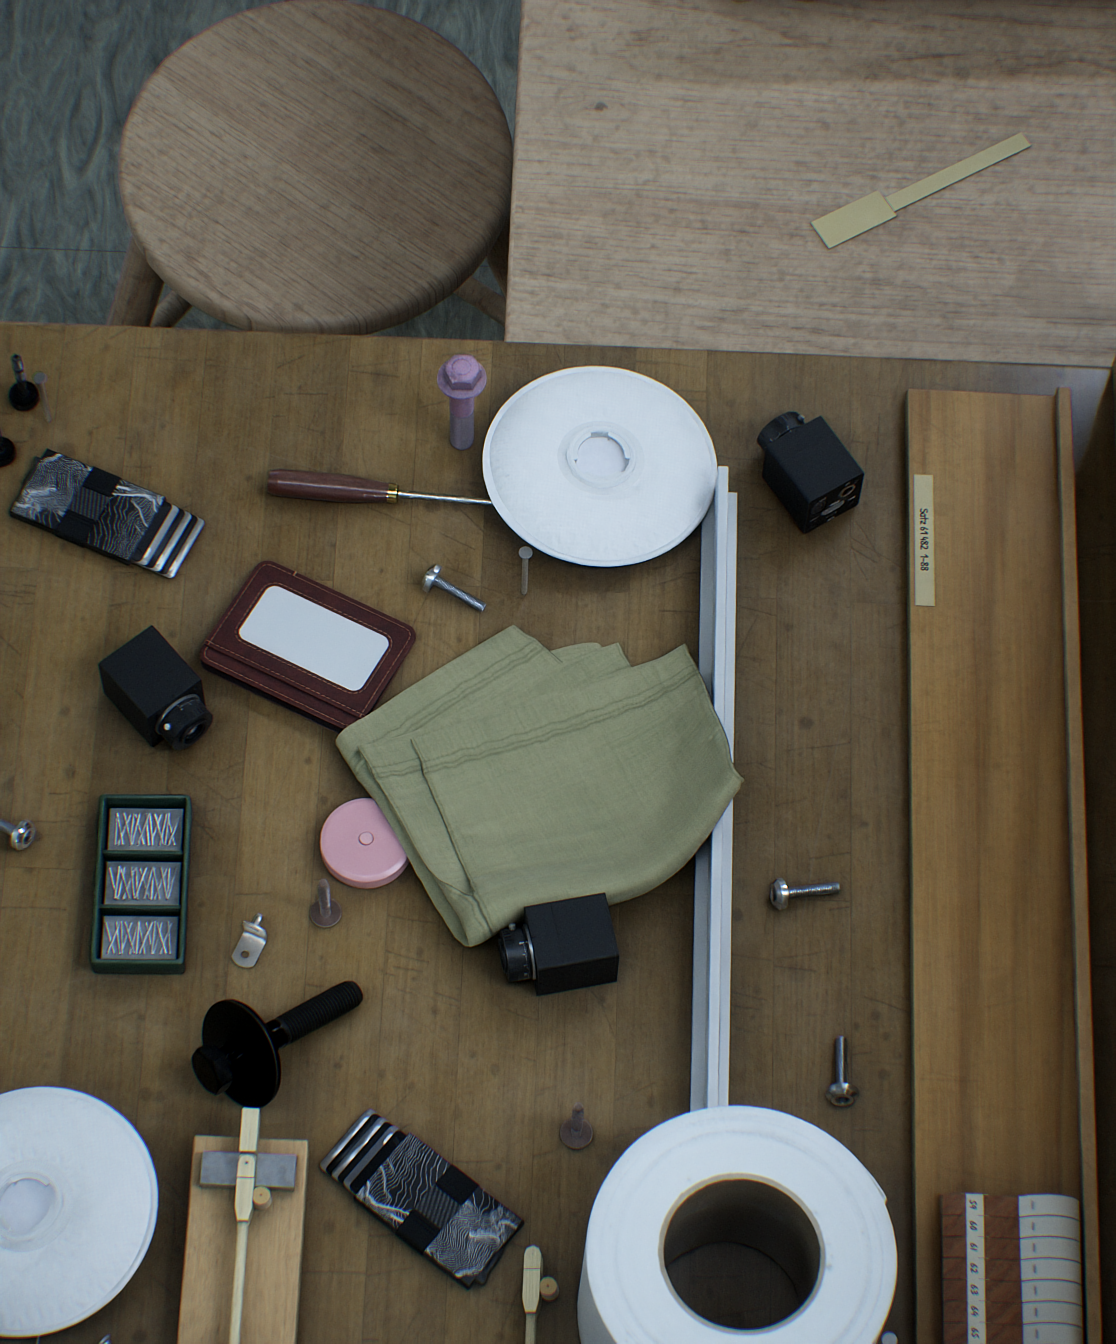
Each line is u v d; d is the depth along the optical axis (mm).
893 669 2048
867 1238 1789
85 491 2078
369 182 2670
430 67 2715
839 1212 1794
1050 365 2140
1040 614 2052
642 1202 1793
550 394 2099
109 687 2010
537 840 1986
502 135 2688
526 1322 1868
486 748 2011
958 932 1964
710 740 1984
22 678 2033
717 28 2379
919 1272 1878
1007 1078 1927
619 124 2343
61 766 2010
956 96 2359
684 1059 1941
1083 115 2354
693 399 2124
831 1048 1945
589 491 2071
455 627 2054
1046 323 2282
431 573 2050
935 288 2292
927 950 1959
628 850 1976
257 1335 1850
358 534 2079
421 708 2026
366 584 2065
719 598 2026
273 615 2048
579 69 2362
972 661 2038
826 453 2066
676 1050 1943
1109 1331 1879
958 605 2053
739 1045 1945
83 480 2083
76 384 2120
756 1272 1889
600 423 2094
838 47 2374
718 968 1927
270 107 2698
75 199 3190
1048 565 2066
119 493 2079
